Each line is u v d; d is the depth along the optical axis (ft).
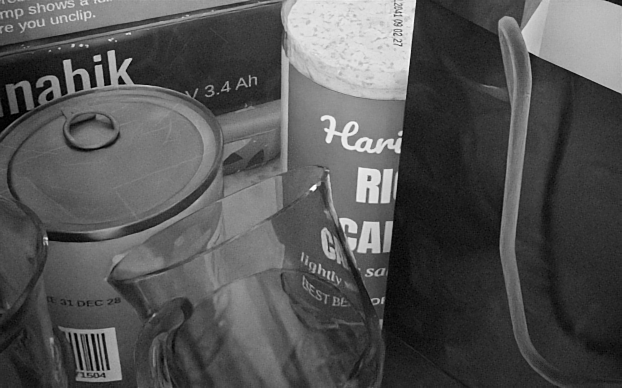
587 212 0.861
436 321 1.101
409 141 0.998
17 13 1.328
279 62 1.664
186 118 1.266
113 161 1.161
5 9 1.314
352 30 1.206
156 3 1.458
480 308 1.033
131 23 1.446
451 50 0.894
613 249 0.860
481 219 0.967
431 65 0.925
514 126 0.771
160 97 1.301
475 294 1.029
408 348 1.166
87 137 1.198
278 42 1.638
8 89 1.362
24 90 1.379
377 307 1.343
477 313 1.041
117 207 1.086
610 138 0.804
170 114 1.269
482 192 0.948
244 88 1.645
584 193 0.853
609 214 0.844
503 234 0.863
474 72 0.883
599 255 0.876
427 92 0.945
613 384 0.890
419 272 1.083
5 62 1.336
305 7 1.244
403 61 1.151
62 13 1.370
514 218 0.847
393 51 1.167
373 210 1.228
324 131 1.172
